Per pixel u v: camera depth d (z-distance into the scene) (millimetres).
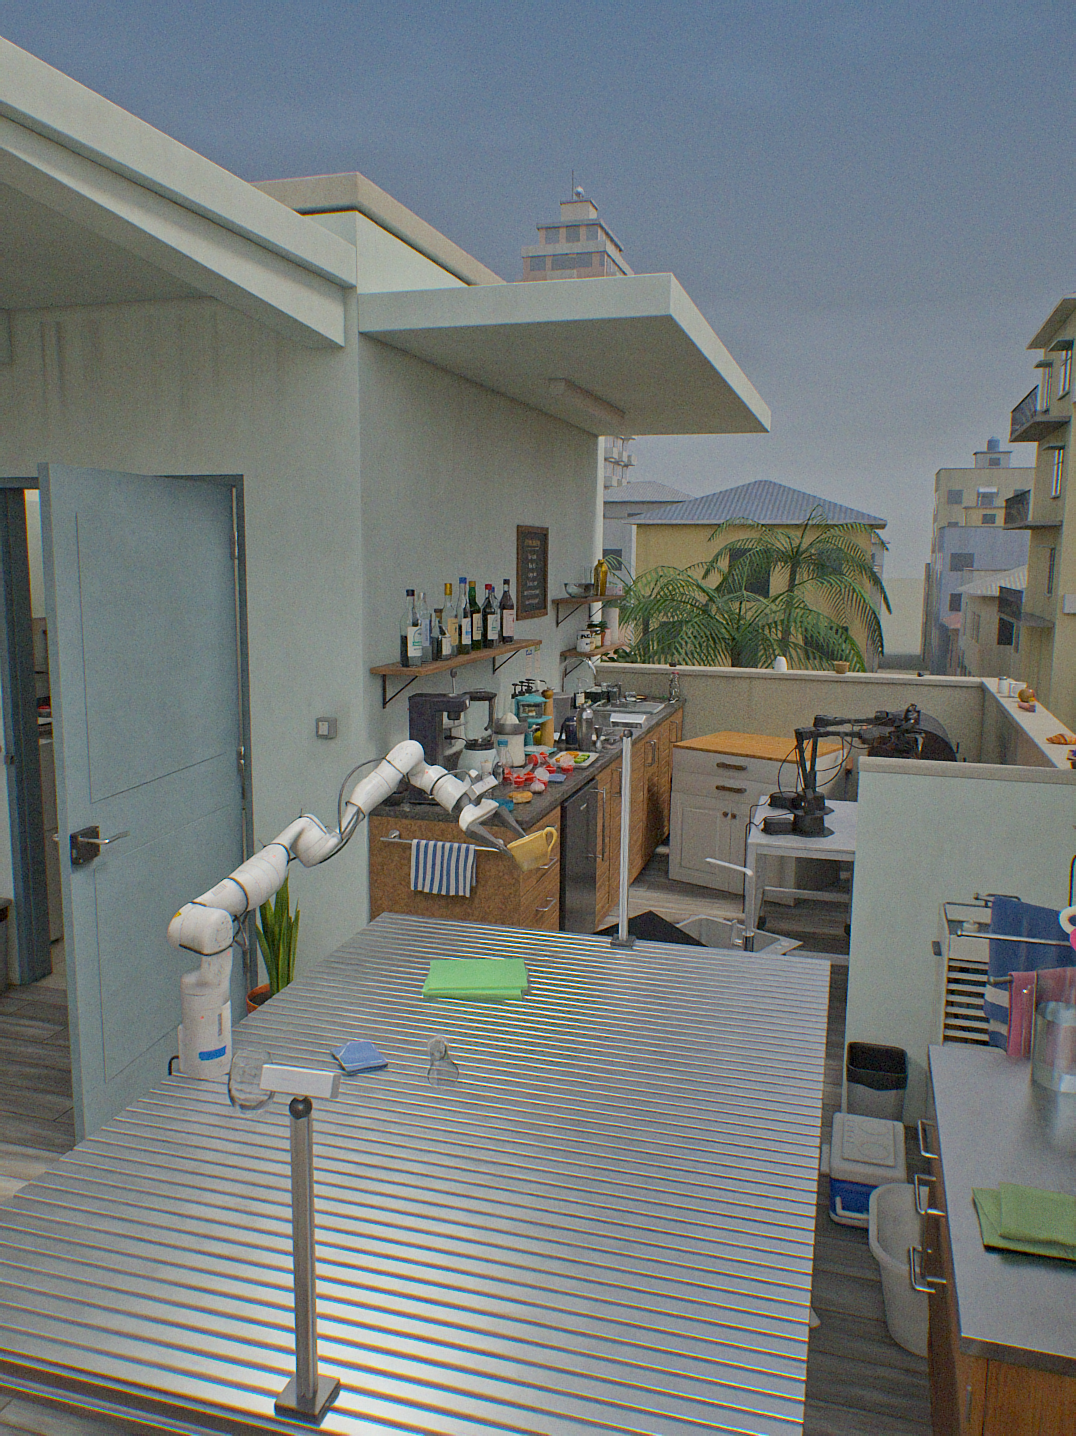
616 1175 1801
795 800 5083
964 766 3365
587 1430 1277
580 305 3529
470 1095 2061
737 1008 2468
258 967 4244
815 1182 1787
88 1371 1365
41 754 4941
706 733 7136
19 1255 1583
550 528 6129
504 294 3598
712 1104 2037
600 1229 1657
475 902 3958
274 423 3908
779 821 4597
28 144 2357
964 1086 2158
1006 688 6200
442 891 3906
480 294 3622
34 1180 1771
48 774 4990
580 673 6938
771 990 2574
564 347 4013
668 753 6737
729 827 5915
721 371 4596
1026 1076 2202
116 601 3277
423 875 3918
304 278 3501
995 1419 1485
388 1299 1498
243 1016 4237
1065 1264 1618
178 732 3665
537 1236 1641
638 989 2570
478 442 4957
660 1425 1286
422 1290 1516
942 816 3374
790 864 5713
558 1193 1749
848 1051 3447
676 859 6146
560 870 4411
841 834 4605
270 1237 1630
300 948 4176
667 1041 2298
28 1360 1391
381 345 3949
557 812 4315
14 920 4573
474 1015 2417
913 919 3442
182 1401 1330
